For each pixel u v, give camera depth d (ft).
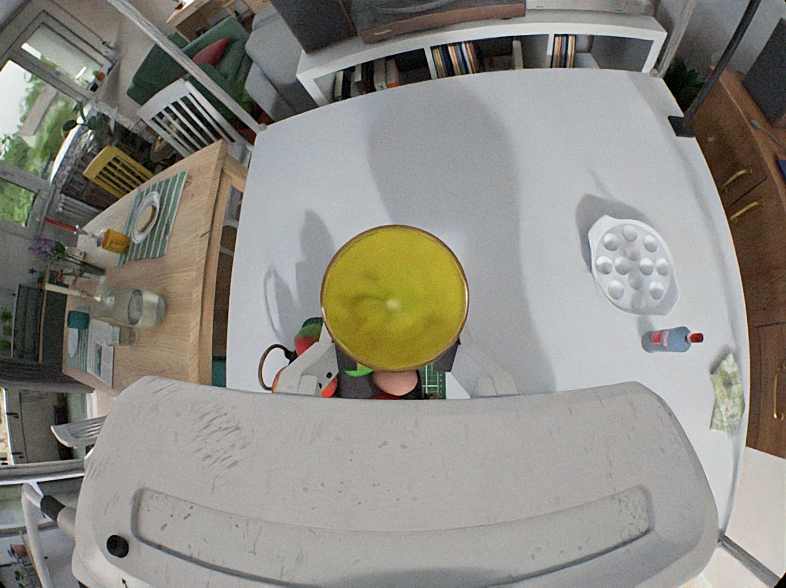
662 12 2.217
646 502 0.170
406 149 2.074
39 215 4.886
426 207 1.935
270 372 2.037
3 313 3.629
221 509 0.174
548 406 0.263
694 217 1.353
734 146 1.335
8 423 4.824
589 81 1.748
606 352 1.433
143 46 7.690
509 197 1.783
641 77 1.607
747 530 1.044
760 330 1.291
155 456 0.196
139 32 7.223
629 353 1.385
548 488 0.196
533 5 1.704
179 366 2.150
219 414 0.244
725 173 1.557
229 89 5.257
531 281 1.649
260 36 2.842
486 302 1.705
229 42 5.470
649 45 1.613
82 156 4.555
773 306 1.136
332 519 0.181
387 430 0.247
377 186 2.078
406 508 0.191
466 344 0.375
